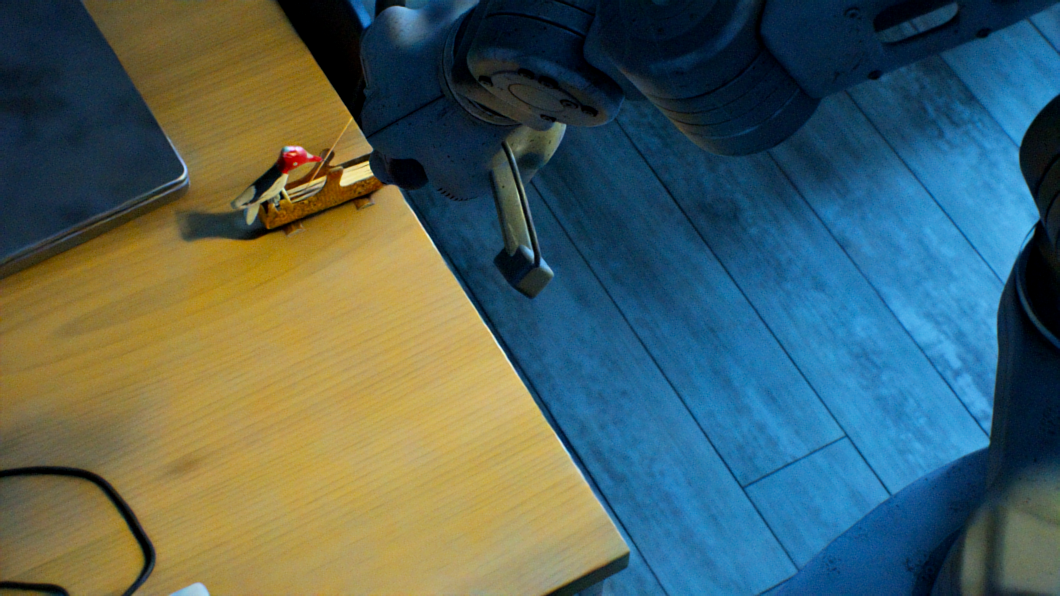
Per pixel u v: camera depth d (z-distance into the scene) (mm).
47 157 1344
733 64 773
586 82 824
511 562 1207
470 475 1239
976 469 1093
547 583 1199
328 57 1435
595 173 2291
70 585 1194
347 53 1414
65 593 1186
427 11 983
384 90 968
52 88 1377
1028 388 1030
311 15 1449
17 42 1399
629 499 2059
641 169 2295
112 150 1347
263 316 1302
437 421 1260
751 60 777
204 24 1440
